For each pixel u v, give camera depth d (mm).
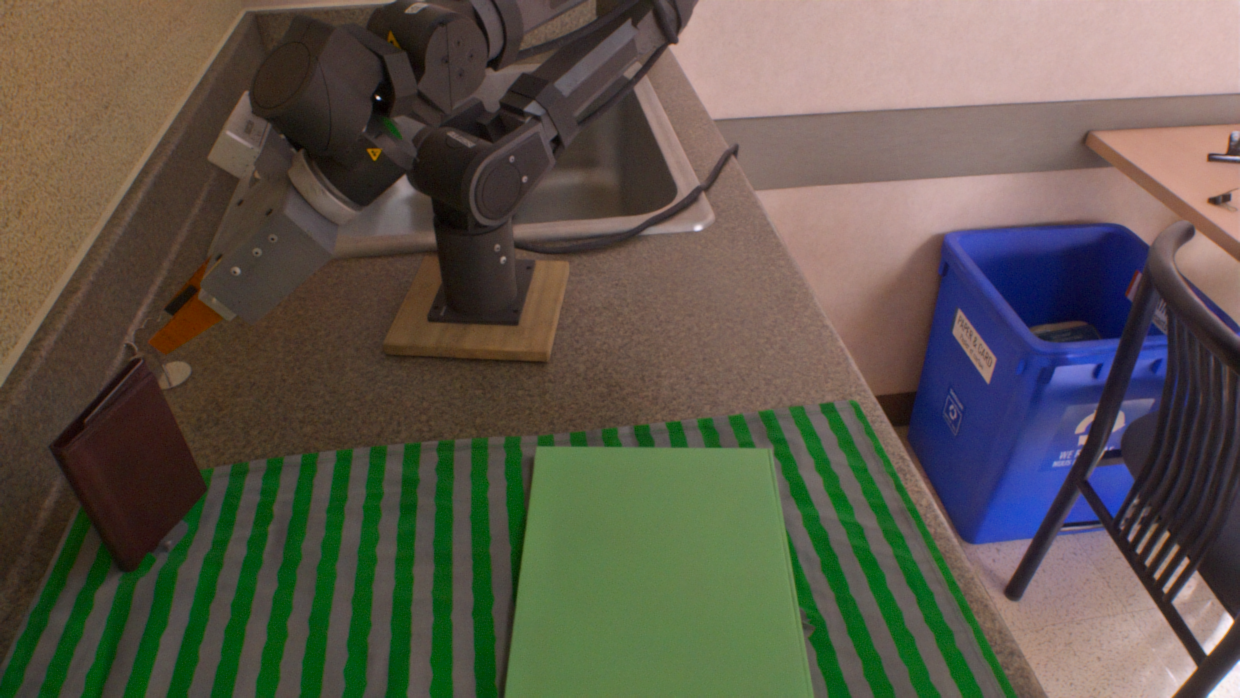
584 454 612
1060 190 1666
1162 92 1563
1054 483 1623
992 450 1570
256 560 550
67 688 477
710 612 508
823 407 668
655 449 616
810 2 1365
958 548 560
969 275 1569
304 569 545
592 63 714
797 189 1577
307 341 736
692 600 514
